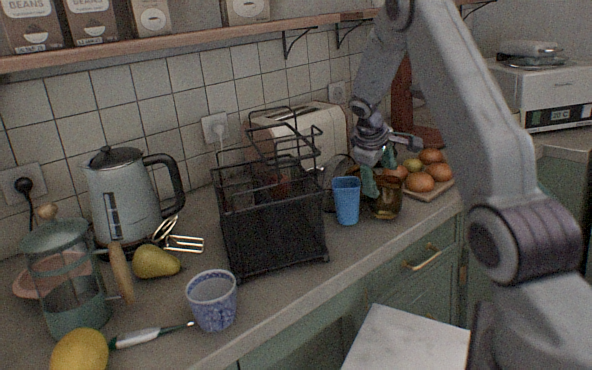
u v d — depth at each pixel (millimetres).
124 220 845
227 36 942
